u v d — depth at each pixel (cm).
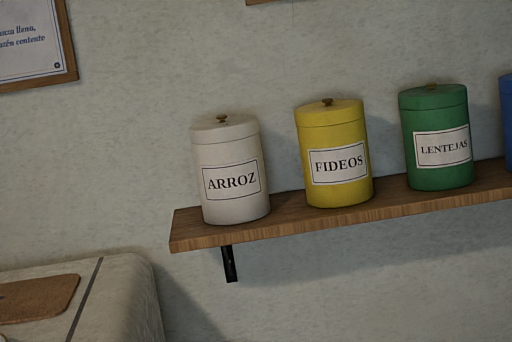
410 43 142.0
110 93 140.8
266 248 148.2
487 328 154.2
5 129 141.0
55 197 144.0
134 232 146.2
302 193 142.8
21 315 117.3
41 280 131.9
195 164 131.5
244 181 128.8
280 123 143.6
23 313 118.0
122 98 141.1
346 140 128.3
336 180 129.3
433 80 143.6
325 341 152.7
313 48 141.2
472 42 142.6
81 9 137.5
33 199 143.9
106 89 140.6
